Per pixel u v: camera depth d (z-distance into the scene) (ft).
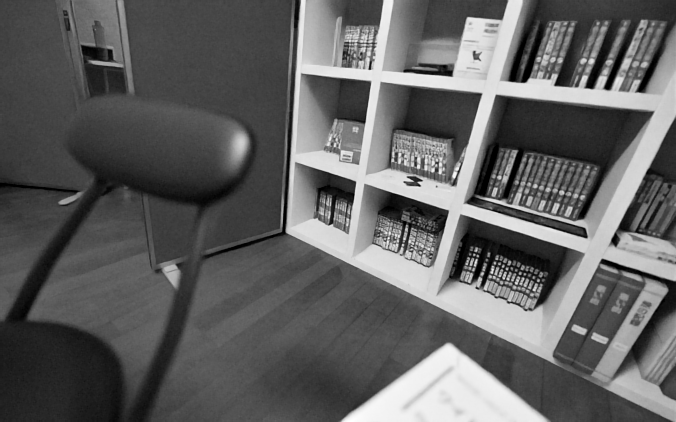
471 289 3.899
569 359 2.891
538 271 3.457
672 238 2.966
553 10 3.141
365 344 2.996
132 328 2.845
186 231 3.694
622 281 2.519
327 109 4.751
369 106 3.571
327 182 5.389
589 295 2.676
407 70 3.719
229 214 4.047
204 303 3.260
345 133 4.211
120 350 2.615
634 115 2.776
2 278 3.252
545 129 3.418
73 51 4.586
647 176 2.698
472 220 4.128
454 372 1.219
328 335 3.047
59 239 1.213
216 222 3.948
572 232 2.750
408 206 4.479
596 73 3.065
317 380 2.571
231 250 4.295
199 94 3.267
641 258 2.473
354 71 3.578
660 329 2.850
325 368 2.689
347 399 2.446
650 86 2.606
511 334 3.232
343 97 4.851
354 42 4.119
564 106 3.273
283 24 3.678
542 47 2.937
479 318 3.398
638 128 2.496
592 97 2.415
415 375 1.185
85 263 3.648
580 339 2.798
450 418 1.041
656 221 2.806
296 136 4.357
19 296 1.172
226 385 2.435
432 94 4.042
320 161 4.239
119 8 2.573
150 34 2.789
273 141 4.151
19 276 3.310
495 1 3.407
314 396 2.436
